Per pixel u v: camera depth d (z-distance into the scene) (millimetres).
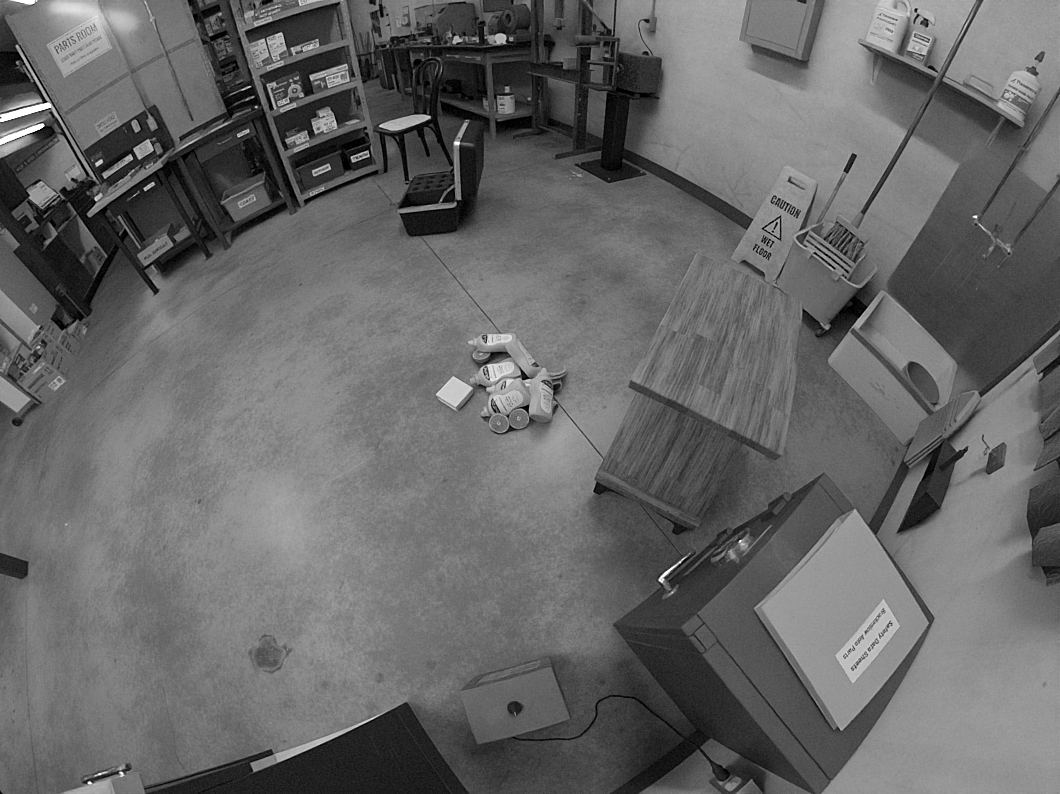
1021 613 216
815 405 1363
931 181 954
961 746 158
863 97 1012
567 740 763
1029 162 500
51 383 1373
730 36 1354
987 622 272
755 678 414
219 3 1510
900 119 922
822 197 1539
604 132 2294
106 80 911
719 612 480
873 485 1143
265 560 1021
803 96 1275
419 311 1658
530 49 2402
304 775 316
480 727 610
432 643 922
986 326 974
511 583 1030
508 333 1512
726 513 1132
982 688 196
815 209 1618
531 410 1247
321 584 997
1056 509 206
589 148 2713
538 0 1923
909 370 1255
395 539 1097
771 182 1770
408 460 1252
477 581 1032
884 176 992
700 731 719
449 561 1064
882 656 363
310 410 1363
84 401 1388
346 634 915
